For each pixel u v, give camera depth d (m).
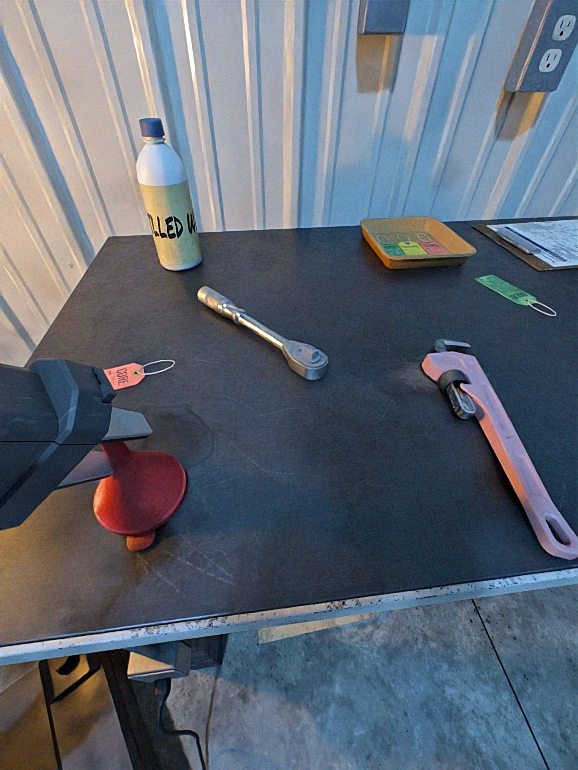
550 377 0.415
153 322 0.501
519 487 0.294
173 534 0.280
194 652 0.725
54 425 0.167
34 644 0.228
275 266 0.633
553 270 0.620
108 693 0.798
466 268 0.626
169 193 0.524
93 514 0.292
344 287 0.576
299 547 0.273
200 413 0.374
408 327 0.491
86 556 0.268
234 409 0.378
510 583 0.254
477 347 0.458
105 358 0.442
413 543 0.275
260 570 0.260
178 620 0.238
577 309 0.525
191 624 0.236
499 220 0.806
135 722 0.803
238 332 0.483
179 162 0.518
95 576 0.258
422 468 0.324
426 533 0.280
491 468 0.324
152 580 0.256
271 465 0.327
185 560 0.266
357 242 0.713
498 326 0.493
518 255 0.659
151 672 0.549
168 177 0.511
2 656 0.224
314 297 0.552
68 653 0.242
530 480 0.298
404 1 0.512
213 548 0.272
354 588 0.252
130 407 0.381
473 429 0.358
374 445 0.343
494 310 0.524
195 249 0.607
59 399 0.172
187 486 0.311
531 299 0.543
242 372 0.422
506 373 0.420
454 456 0.334
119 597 0.248
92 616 0.239
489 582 0.254
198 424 0.363
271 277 0.602
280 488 0.310
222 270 0.621
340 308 0.528
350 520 0.288
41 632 0.233
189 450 0.339
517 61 0.597
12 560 0.266
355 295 0.556
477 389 0.369
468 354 0.447
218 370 0.425
